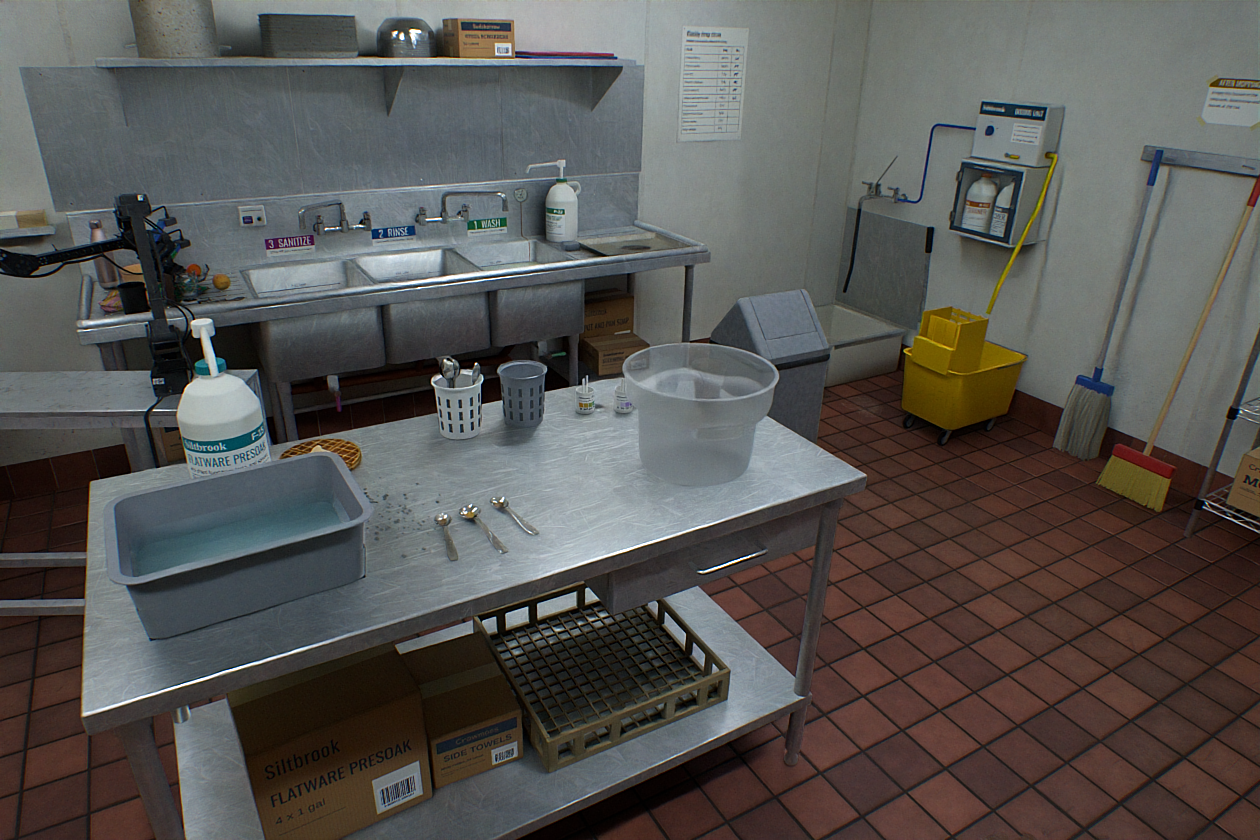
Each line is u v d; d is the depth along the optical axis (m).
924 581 2.951
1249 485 3.053
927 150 4.365
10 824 1.947
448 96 3.594
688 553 1.643
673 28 4.007
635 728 1.964
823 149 4.768
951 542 3.184
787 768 2.171
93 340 2.648
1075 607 2.822
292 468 1.532
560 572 1.453
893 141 4.619
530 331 3.521
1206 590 2.922
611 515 1.622
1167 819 2.035
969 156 4.211
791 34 4.359
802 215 4.879
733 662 2.182
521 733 1.840
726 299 4.833
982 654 2.596
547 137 3.895
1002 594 2.885
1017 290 4.123
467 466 1.793
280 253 3.463
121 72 2.971
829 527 1.853
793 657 2.569
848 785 2.124
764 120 4.483
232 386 1.547
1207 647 2.638
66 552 2.750
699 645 2.110
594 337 4.111
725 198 4.552
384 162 3.566
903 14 4.387
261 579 1.302
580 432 1.959
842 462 1.848
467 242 3.864
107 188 3.087
